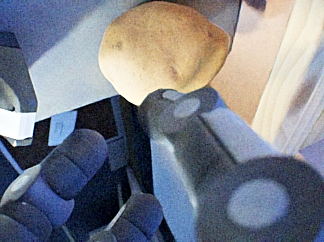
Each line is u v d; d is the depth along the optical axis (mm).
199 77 191
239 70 291
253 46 258
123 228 103
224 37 181
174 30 167
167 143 71
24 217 76
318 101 186
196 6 230
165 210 521
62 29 196
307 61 145
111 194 2017
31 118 156
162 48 165
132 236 102
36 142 1327
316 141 249
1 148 1258
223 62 192
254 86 277
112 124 1469
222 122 53
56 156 90
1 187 1453
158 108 75
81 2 188
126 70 168
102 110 1363
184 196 356
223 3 240
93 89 246
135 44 165
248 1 242
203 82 198
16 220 75
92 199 1951
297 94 164
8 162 1347
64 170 87
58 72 219
